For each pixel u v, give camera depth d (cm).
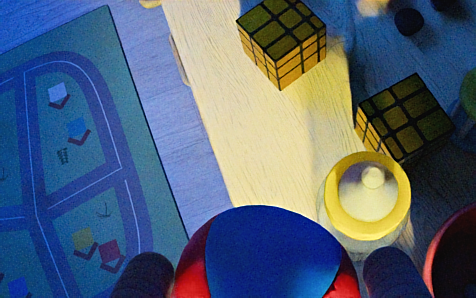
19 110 156.3
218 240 15.6
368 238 31.3
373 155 31.7
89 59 158.6
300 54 44.1
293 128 46.2
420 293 13.1
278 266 14.7
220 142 46.8
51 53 162.0
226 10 51.8
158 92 150.9
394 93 39.7
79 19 165.0
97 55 158.6
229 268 14.8
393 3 49.1
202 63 50.0
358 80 46.8
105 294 131.5
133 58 156.6
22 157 150.2
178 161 142.2
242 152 46.1
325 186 31.5
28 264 137.8
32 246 139.5
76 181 144.4
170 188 139.2
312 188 44.0
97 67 157.0
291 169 44.9
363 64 47.3
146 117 148.6
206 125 47.7
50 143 150.2
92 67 157.3
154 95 150.8
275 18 44.0
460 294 38.1
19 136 153.0
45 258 137.7
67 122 151.8
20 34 168.1
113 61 156.8
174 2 53.2
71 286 133.7
